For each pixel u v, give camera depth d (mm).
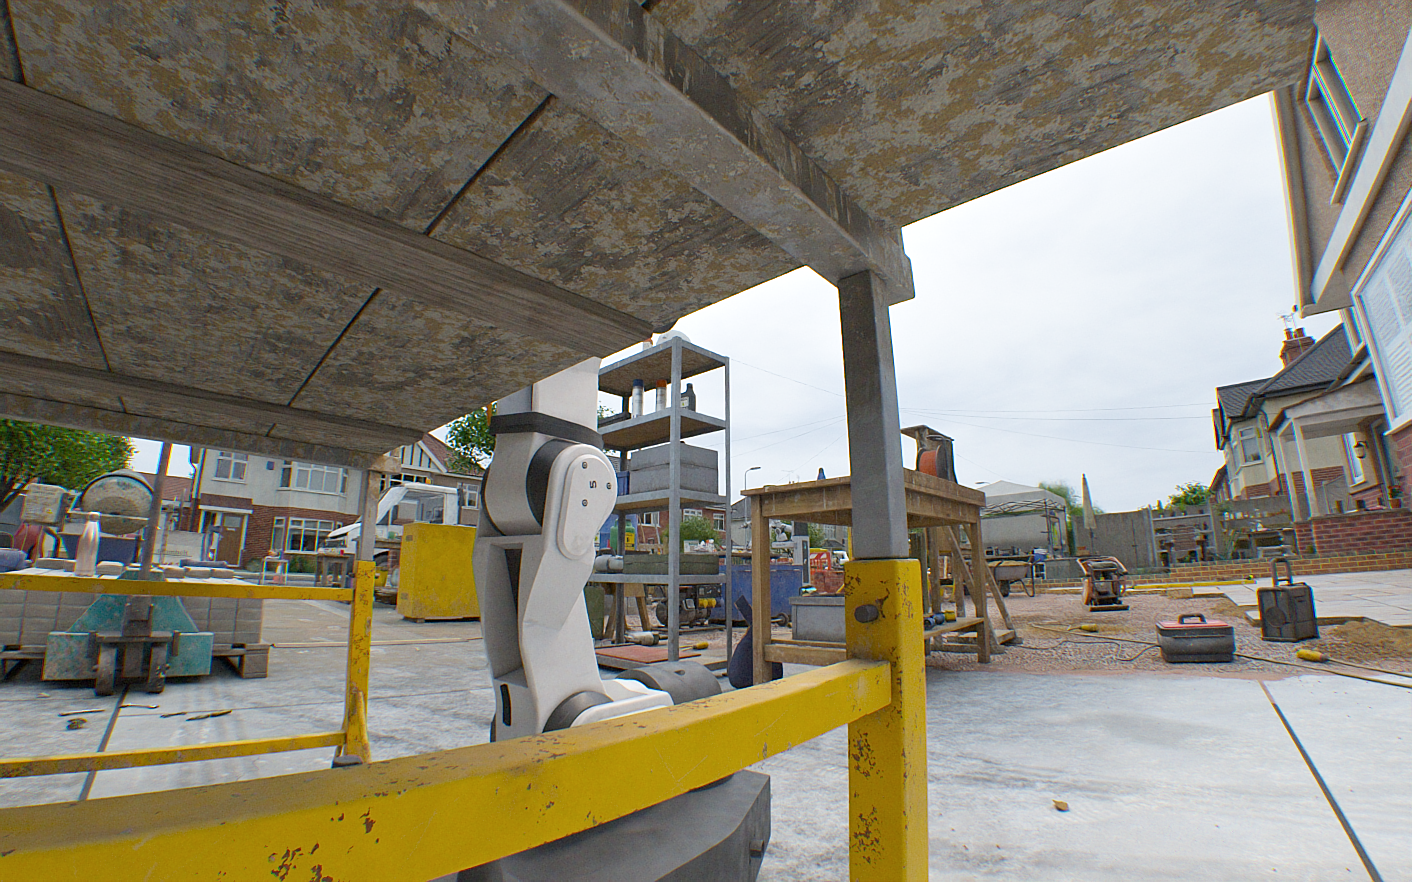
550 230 372
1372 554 6075
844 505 2064
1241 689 1702
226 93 232
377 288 453
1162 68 227
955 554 3287
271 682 2004
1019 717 1698
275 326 495
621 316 494
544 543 678
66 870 66
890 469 330
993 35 221
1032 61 232
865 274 360
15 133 217
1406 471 3587
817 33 225
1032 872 782
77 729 1180
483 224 361
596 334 510
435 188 321
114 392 630
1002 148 291
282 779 107
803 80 252
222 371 608
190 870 79
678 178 323
